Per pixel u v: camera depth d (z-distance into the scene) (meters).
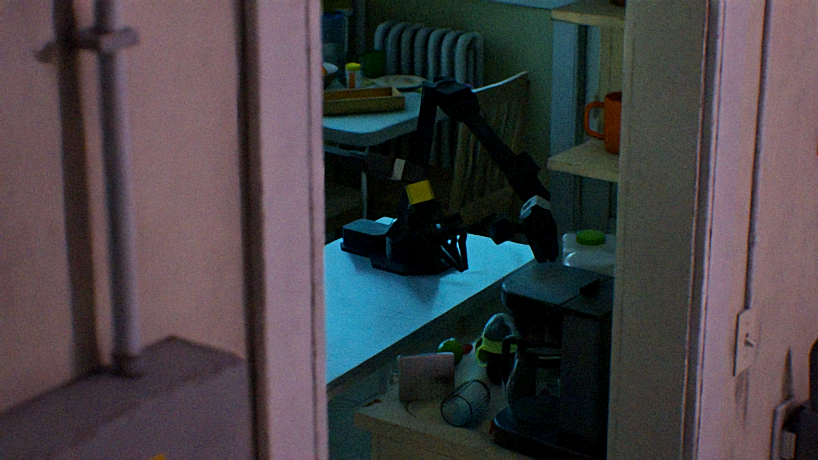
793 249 3.135
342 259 4.146
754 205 2.934
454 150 6.775
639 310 2.872
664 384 2.883
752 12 2.794
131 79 1.671
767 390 3.166
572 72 6.493
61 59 1.592
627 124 2.797
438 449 3.328
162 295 1.769
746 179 2.904
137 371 1.690
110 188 1.630
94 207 1.664
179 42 1.716
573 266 3.633
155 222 1.739
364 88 6.275
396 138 6.860
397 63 6.767
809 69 3.032
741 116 2.789
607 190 6.579
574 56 6.474
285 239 1.883
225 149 1.804
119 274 1.657
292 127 1.855
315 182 1.901
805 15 2.971
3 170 1.561
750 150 2.894
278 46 1.809
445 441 3.312
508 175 3.896
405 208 4.049
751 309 3.016
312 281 1.936
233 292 1.861
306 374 1.963
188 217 1.778
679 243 2.793
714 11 2.655
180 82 1.728
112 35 1.577
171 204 1.753
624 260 2.862
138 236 1.722
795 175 3.074
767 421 3.196
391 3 6.917
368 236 4.156
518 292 3.158
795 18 2.939
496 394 3.502
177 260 1.777
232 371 1.722
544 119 6.649
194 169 1.771
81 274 1.668
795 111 3.018
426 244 4.068
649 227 2.817
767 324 3.104
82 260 1.665
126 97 1.611
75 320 1.673
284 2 1.803
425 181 3.515
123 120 1.612
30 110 1.573
